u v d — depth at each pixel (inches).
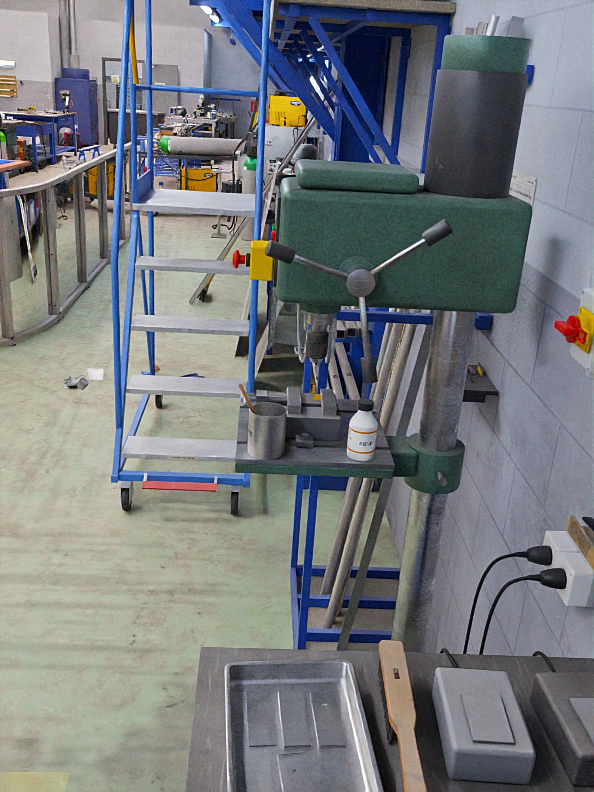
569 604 55.65
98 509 136.34
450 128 59.38
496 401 79.95
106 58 766.38
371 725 47.61
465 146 59.20
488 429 82.23
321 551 128.24
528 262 72.35
